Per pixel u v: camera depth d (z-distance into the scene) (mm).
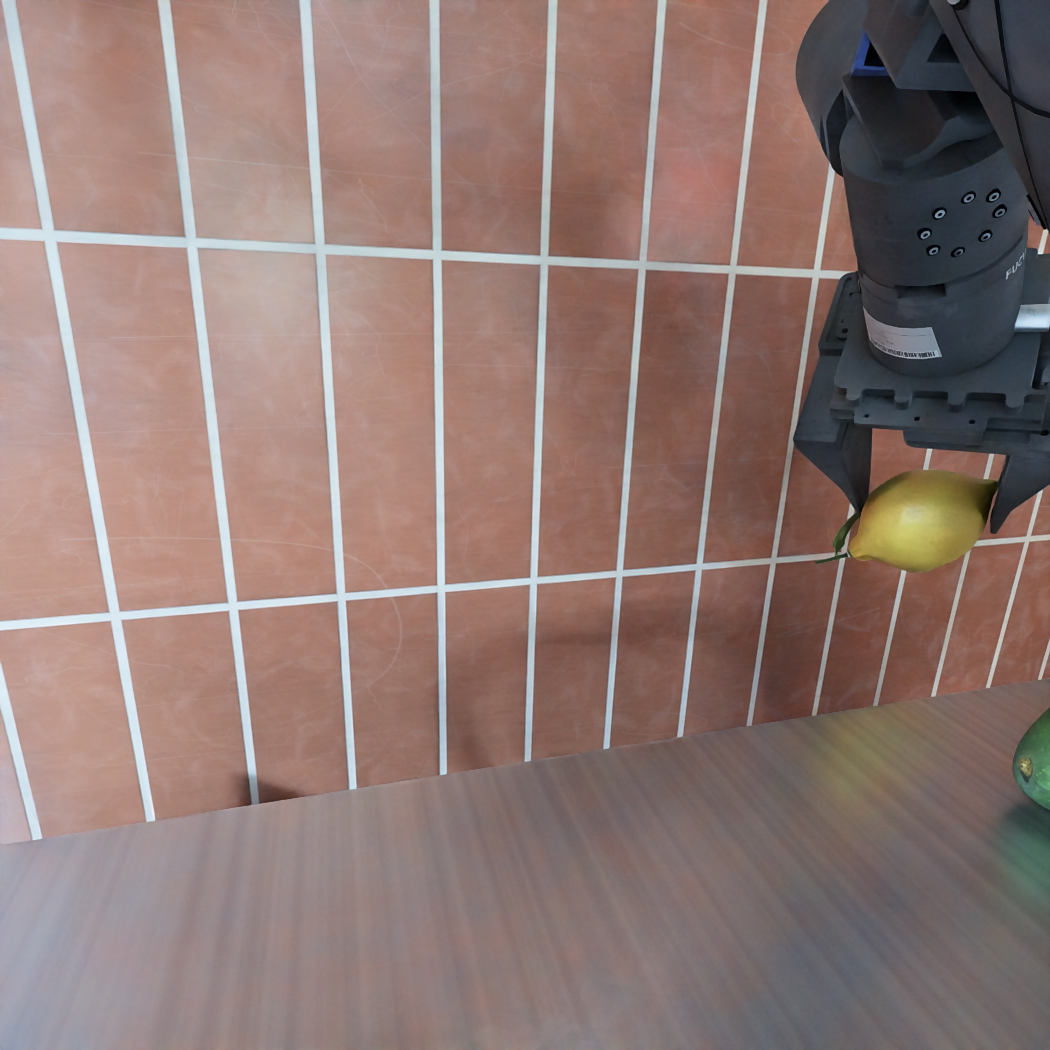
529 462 441
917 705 314
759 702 561
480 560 452
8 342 344
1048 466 275
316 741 459
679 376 452
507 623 472
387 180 369
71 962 181
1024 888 213
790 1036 167
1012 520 578
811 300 462
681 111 401
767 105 414
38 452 362
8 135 319
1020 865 222
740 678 547
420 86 360
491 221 390
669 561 494
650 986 179
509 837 228
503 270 400
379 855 219
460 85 365
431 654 463
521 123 379
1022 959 189
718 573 509
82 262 342
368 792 248
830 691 579
